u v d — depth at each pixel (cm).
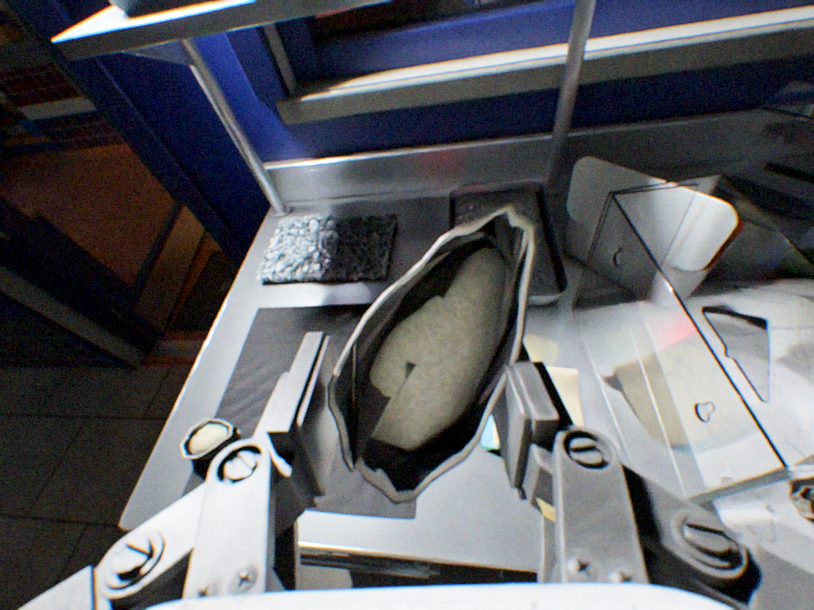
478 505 37.9
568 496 6.3
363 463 10.2
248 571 5.6
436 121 63.2
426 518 37.9
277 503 7.7
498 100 59.5
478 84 56.5
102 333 156.0
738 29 49.5
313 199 76.8
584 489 6.4
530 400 8.0
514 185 64.2
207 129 67.9
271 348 54.7
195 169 75.6
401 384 9.7
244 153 64.1
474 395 10.0
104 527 129.3
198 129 68.0
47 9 52.6
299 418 8.1
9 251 123.6
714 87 55.5
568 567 5.4
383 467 10.3
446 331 9.5
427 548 36.4
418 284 9.7
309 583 109.2
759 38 49.0
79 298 145.1
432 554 36.0
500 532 36.1
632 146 61.6
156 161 72.9
